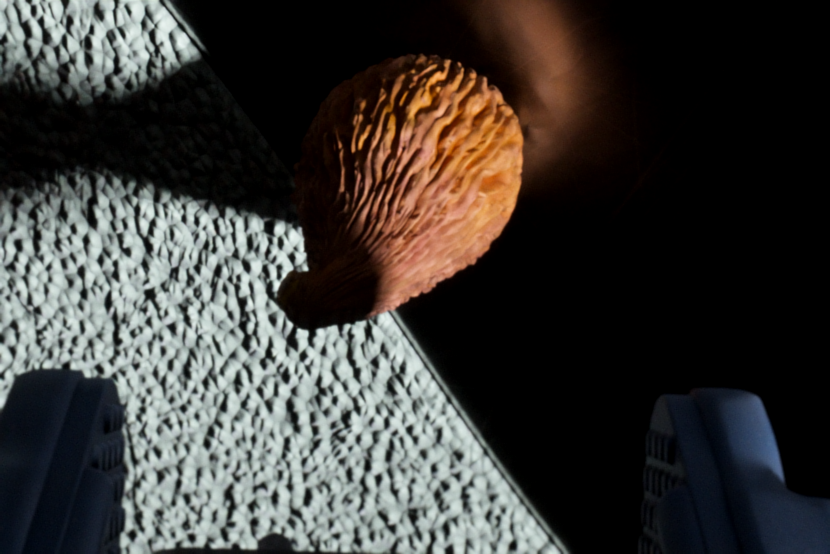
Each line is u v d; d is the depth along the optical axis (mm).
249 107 322
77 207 342
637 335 315
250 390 345
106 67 327
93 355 354
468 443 333
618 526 331
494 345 325
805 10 284
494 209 289
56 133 337
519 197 312
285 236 328
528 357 324
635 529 330
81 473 194
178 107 325
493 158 288
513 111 306
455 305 324
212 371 346
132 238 340
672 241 306
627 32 294
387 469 341
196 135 326
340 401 339
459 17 303
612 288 313
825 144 291
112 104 330
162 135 329
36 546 182
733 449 200
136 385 353
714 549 183
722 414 206
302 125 320
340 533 351
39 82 333
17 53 332
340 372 336
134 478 363
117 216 339
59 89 332
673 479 201
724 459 198
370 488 344
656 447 212
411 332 330
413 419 335
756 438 202
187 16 319
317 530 353
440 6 303
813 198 295
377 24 308
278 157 324
